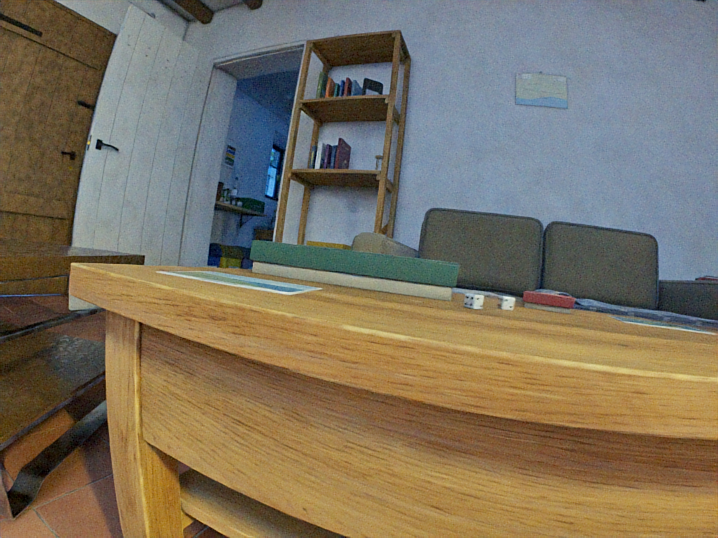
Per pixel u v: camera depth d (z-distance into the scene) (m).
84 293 0.288
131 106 1.908
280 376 0.246
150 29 1.865
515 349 0.169
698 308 0.905
